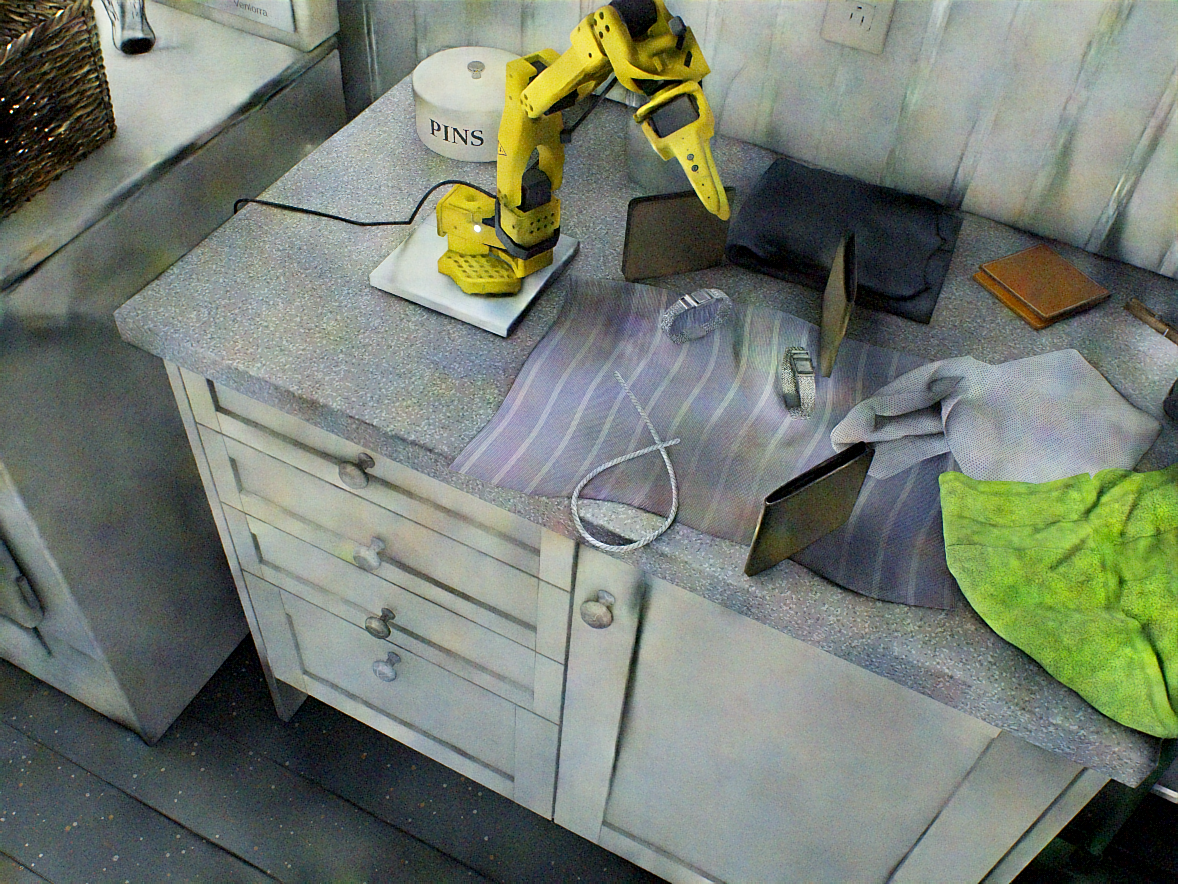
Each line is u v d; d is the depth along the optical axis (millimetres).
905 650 857
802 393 983
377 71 1531
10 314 1114
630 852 1467
